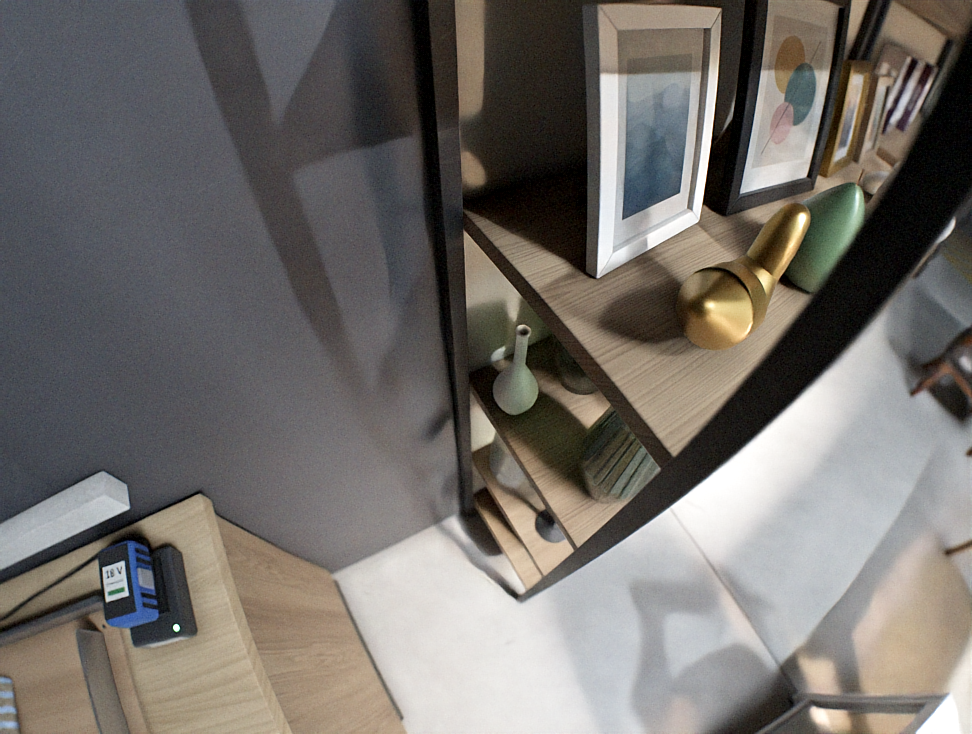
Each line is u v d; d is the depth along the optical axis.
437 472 1.090
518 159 0.468
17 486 0.406
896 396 1.665
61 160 0.231
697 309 0.274
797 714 0.883
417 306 0.589
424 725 1.084
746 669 1.103
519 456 0.686
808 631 1.139
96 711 0.357
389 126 0.374
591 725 1.063
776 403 0.167
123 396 0.428
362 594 1.331
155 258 0.343
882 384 1.711
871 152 0.605
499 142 0.438
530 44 0.358
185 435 0.534
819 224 0.338
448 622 1.279
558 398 0.743
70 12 0.162
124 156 0.263
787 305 0.386
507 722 1.086
